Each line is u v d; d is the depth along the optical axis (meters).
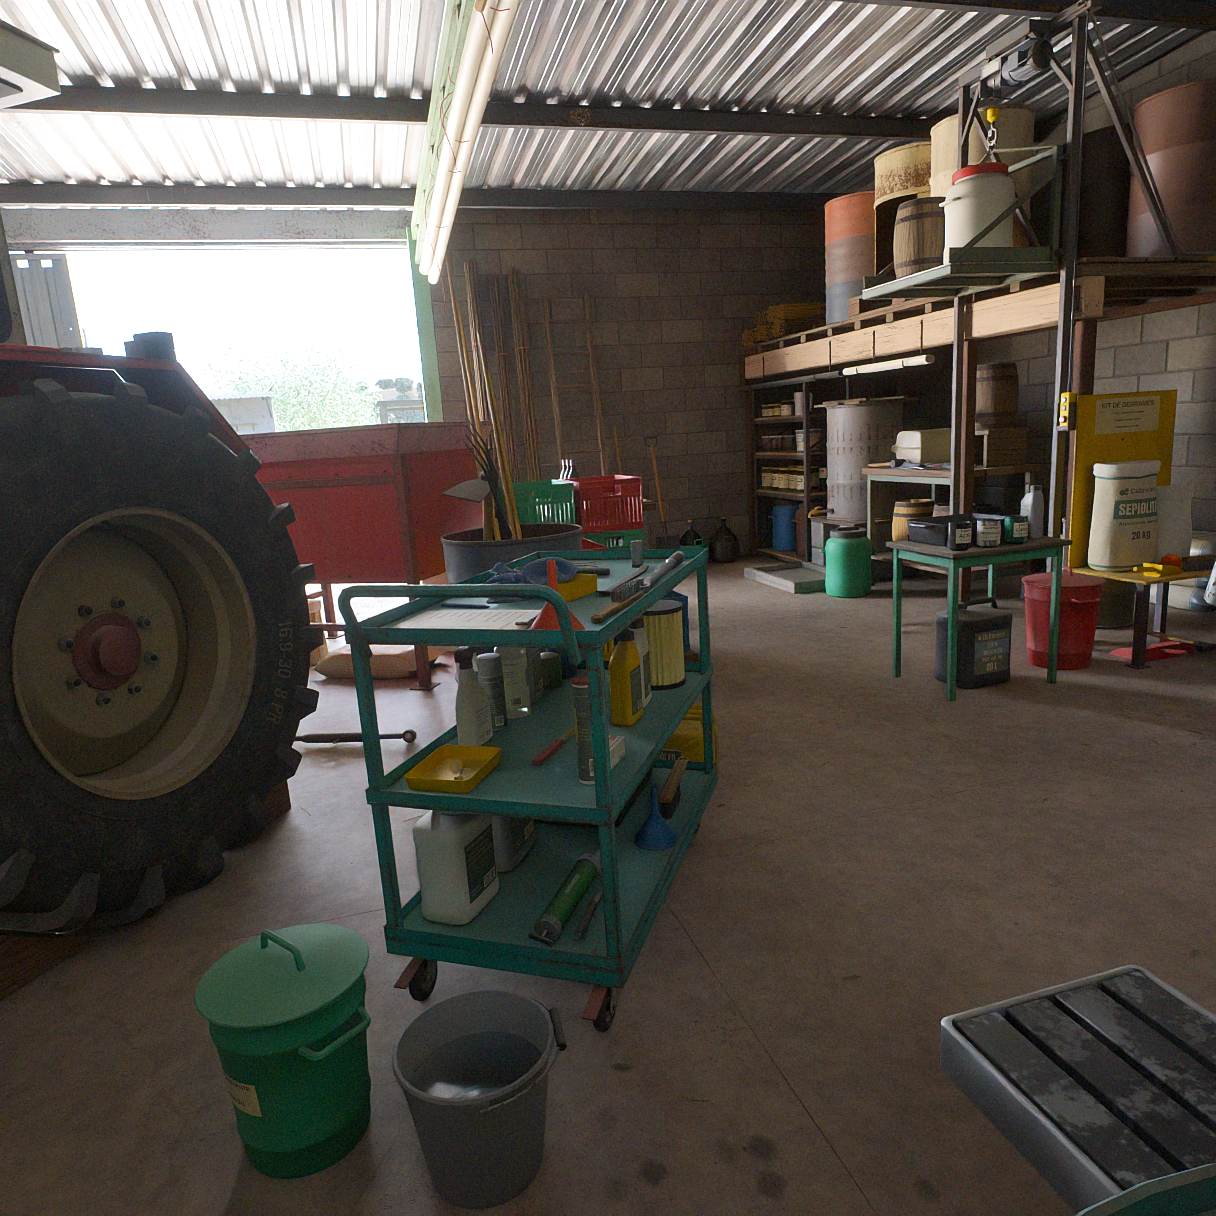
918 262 4.406
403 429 4.163
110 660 2.308
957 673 3.864
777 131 5.635
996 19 4.681
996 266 4.046
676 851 2.172
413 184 6.366
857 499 6.470
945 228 4.247
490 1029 1.578
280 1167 1.477
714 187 6.977
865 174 6.995
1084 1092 0.585
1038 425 6.535
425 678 4.407
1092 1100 0.578
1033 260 4.108
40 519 1.983
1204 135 4.327
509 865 2.143
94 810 2.129
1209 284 4.786
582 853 2.221
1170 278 4.705
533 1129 1.415
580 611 1.896
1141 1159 0.531
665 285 7.468
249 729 2.648
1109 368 5.863
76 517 2.084
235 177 5.959
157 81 4.572
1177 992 0.677
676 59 4.856
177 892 2.467
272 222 6.654
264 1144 1.466
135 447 2.224
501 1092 1.327
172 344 2.670
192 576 2.619
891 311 5.539
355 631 1.689
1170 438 4.326
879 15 4.500
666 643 2.456
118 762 2.474
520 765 1.976
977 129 4.719
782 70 5.031
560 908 1.870
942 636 3.924
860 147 6.356
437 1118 1.343
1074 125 3.976
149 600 2.491
